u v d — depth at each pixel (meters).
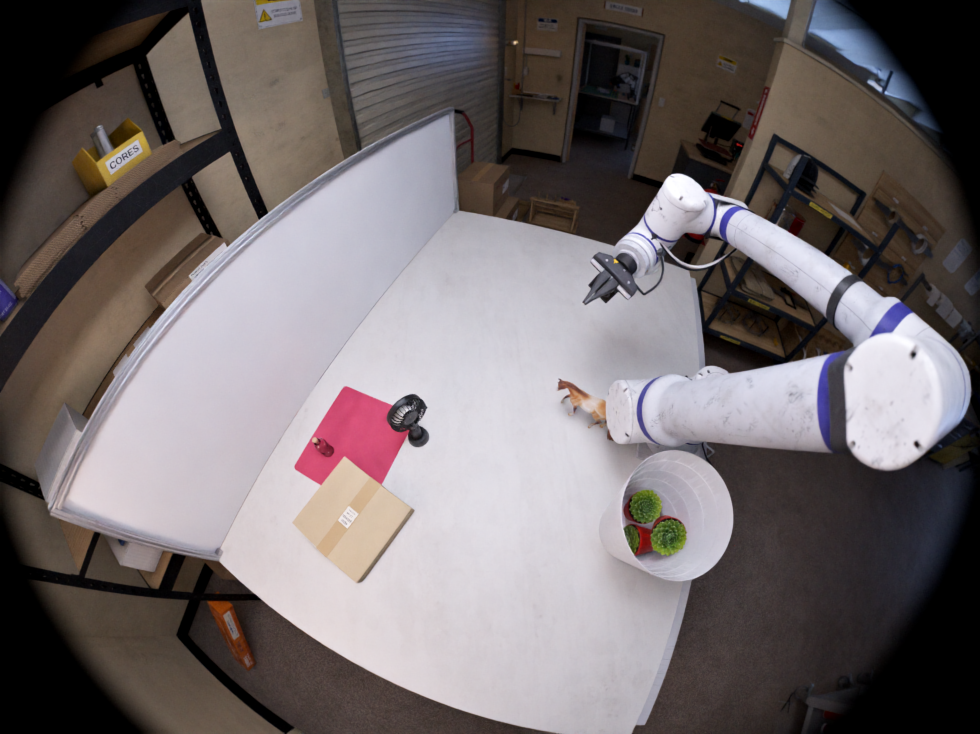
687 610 1.126
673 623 0.587
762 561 1.200
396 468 0.866
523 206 3.181
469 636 0.606
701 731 0.655
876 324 0.205
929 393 0.084
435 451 0.898
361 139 1.467
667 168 3.477
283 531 0.734
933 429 0.077
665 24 2.002
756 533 1.307
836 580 0.966
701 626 1.057
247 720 0.581
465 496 0.824
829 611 0.856
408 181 1.156
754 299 1.522
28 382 0.302
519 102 3.410
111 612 0.471
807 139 0.951
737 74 2.062
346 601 0.641
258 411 0.786
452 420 0.956
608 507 0.724
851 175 0.898
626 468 0.861
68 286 0.267
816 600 0.940
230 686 0.737
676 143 3.155
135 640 0.527
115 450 0.358
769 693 0.673
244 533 0.713
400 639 0.593
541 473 0.861
